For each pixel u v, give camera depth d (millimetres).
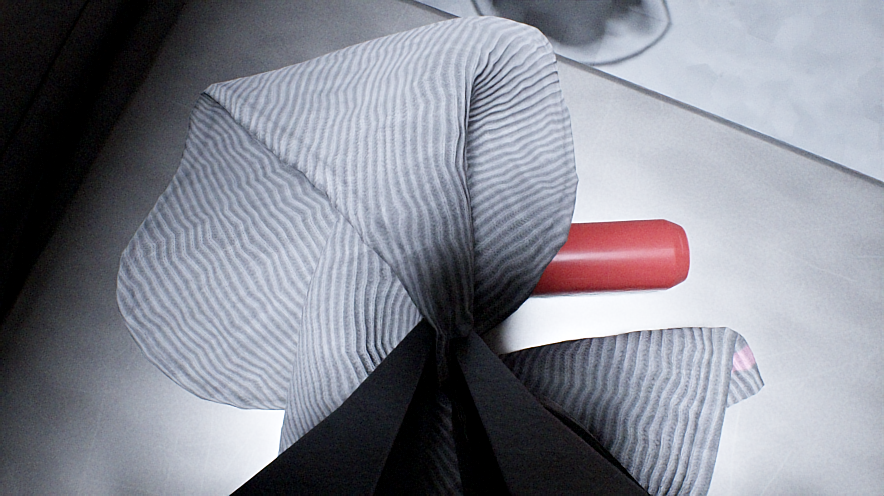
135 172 175
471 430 95
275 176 163
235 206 156
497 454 78
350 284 131
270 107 144
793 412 151
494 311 141
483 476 87
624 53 281
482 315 141
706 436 133
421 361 103
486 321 141
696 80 276
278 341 147
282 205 154
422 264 115
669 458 135
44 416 161
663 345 140
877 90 271
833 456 149
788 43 278
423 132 121
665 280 146
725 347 137
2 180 269
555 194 151
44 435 160
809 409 151
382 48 149
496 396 92
